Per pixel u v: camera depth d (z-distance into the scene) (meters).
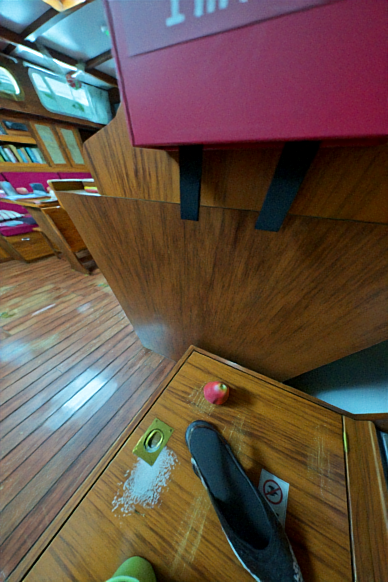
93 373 0.833
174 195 0.212
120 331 1.051
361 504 0.270
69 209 0.330
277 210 0.151
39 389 0.768
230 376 0.434
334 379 0.624
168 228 0.255
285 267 0.217
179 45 0.097
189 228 0.239
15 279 1.515
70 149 2.098
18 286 1.427
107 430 0.652
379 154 0.121
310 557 0.232
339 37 0.076
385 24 0.070
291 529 0.249
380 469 0.278
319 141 0.112
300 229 0.178
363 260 0.173
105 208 0.284
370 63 0.077
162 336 0.667
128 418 0.685
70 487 0.534
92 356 0.908
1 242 1.599
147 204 0.240
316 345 0.301
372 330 0.228
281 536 0.221
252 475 0.293
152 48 0.102
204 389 0.382
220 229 0.219
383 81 0.079
